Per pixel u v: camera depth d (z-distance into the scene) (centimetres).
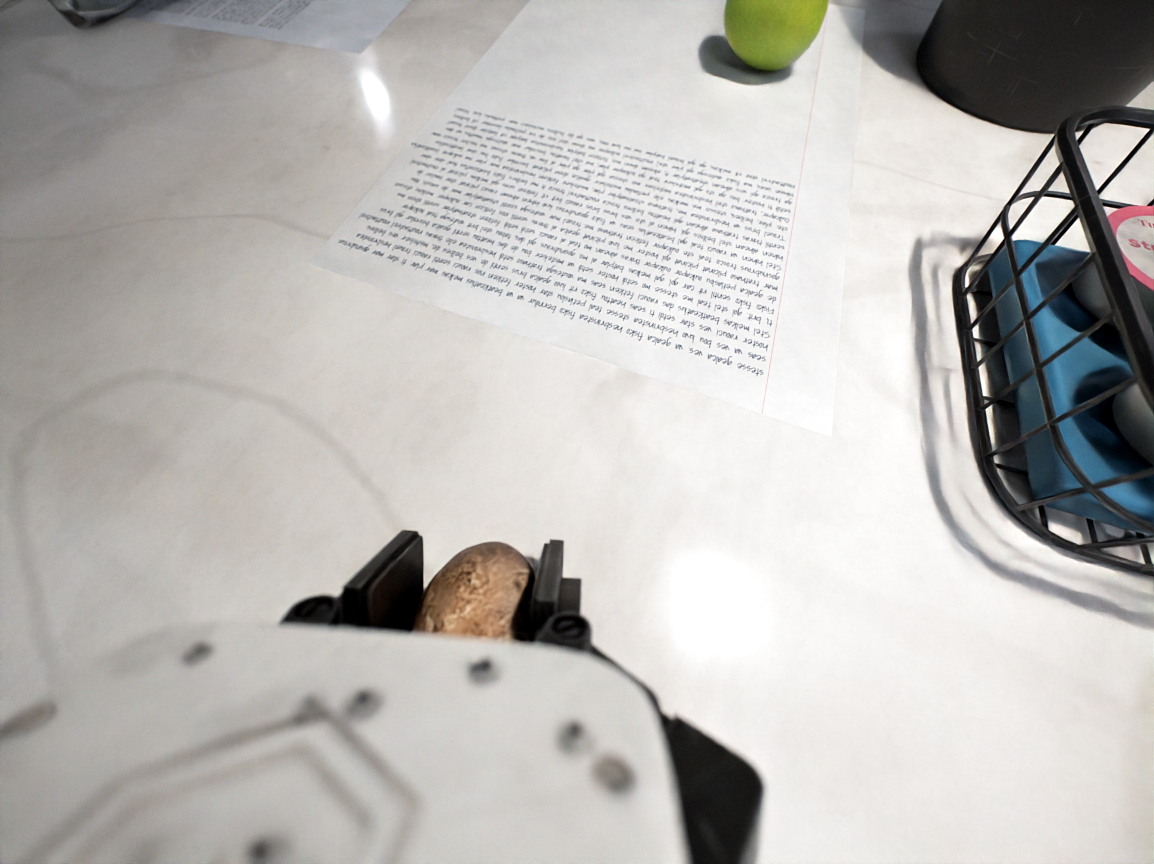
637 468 18.4
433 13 37.7
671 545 17.0
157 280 23.7
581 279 23.3
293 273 23.9
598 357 21.0
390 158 28.4
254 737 5.5
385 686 6.3
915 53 33.6
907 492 17.8
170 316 22.6
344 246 24.7
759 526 17.3
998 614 15.7
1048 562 16.5
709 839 6.6
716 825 6.8
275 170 28.0
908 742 14.0
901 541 16.9
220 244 25.0
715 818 6.9
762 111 30.3
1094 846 12.9
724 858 6.4
